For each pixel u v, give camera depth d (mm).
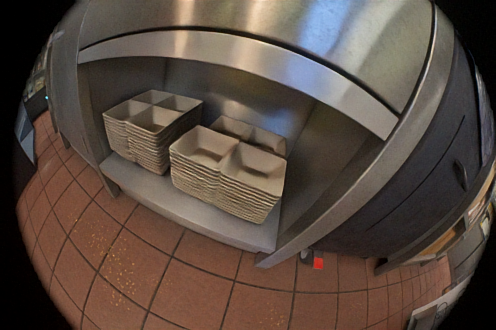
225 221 327
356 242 326
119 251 282
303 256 439
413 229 251
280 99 447
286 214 353
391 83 81
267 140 469
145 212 415
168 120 328
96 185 378
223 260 399
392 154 118
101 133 271
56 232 142
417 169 157
